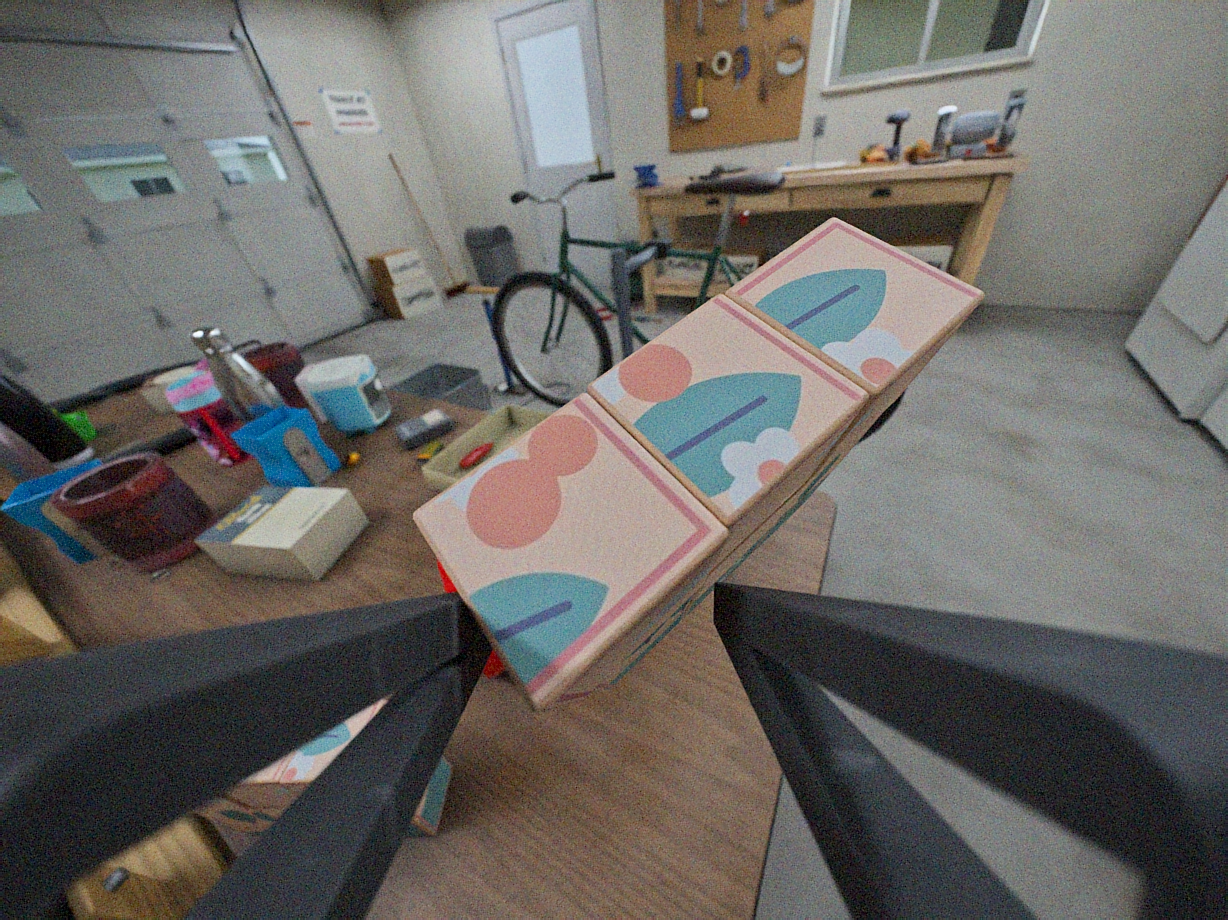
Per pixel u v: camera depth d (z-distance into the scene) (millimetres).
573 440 89
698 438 88
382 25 3685
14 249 2326
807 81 2629
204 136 2863
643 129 3216
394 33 3733
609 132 3343
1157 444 1601
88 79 2423
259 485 738
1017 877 765
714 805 322
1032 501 1449
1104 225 2376
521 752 365
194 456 846
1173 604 1121
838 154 2753
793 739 64
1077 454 1605
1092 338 2298
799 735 64
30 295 2405
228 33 2865
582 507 82
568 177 3712
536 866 306
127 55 2519
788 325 101
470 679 80
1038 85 2213
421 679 73
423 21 3553
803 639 61
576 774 348
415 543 582
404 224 4214
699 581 100
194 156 2842
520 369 2088
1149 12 1946
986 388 2026
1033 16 2187
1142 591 1158
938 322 98
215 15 2792
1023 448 1664
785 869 806
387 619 57
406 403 932
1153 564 1217
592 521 80
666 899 285
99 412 1086
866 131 2628
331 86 3458
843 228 117
